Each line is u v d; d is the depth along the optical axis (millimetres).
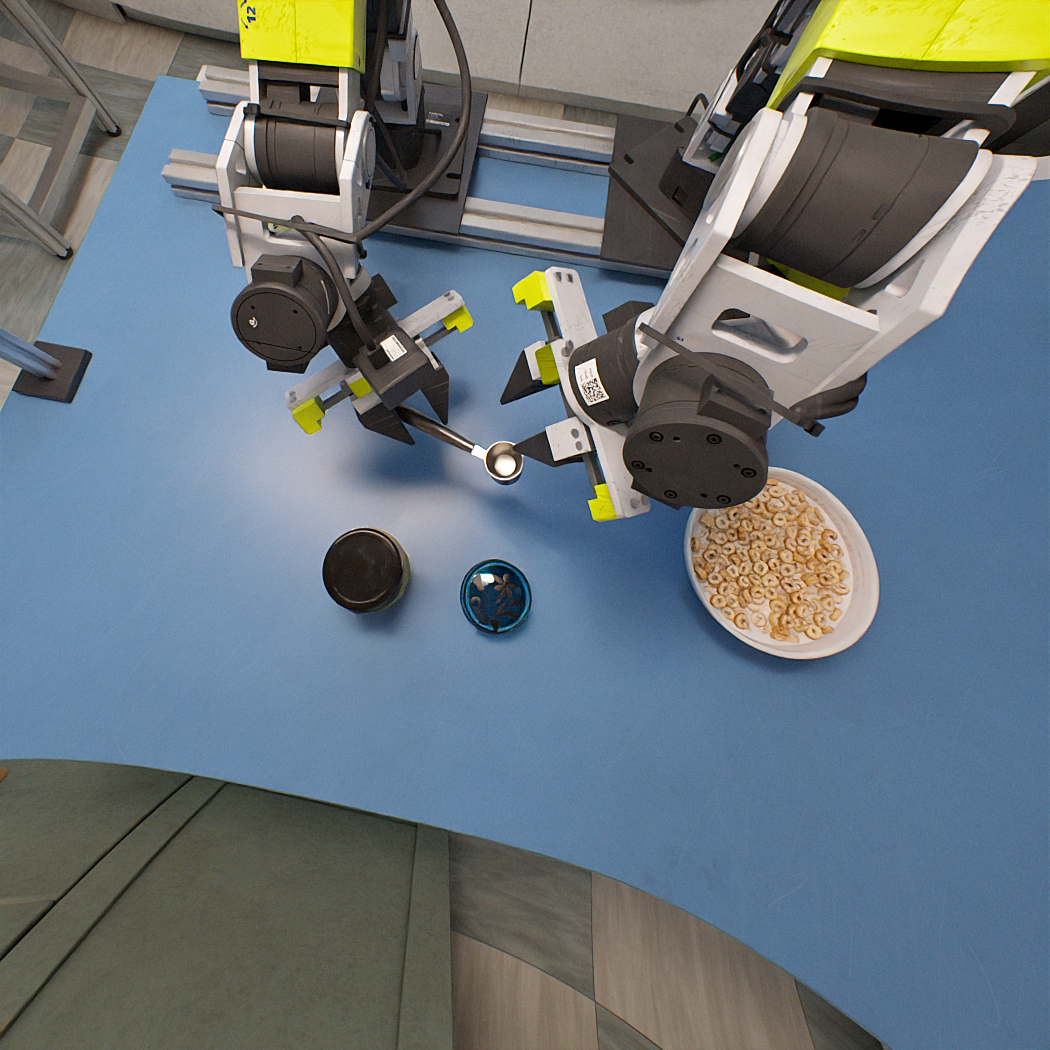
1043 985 491
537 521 575
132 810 874
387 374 378
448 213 639
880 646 542
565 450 356
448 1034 641
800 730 519
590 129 687
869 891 493
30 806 882
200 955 668
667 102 1574
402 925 748
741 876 488
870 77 229
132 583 553
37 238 1448
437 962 703
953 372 632
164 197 698
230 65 1765
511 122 691
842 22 231
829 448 603
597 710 521
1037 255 676
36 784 935
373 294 421
